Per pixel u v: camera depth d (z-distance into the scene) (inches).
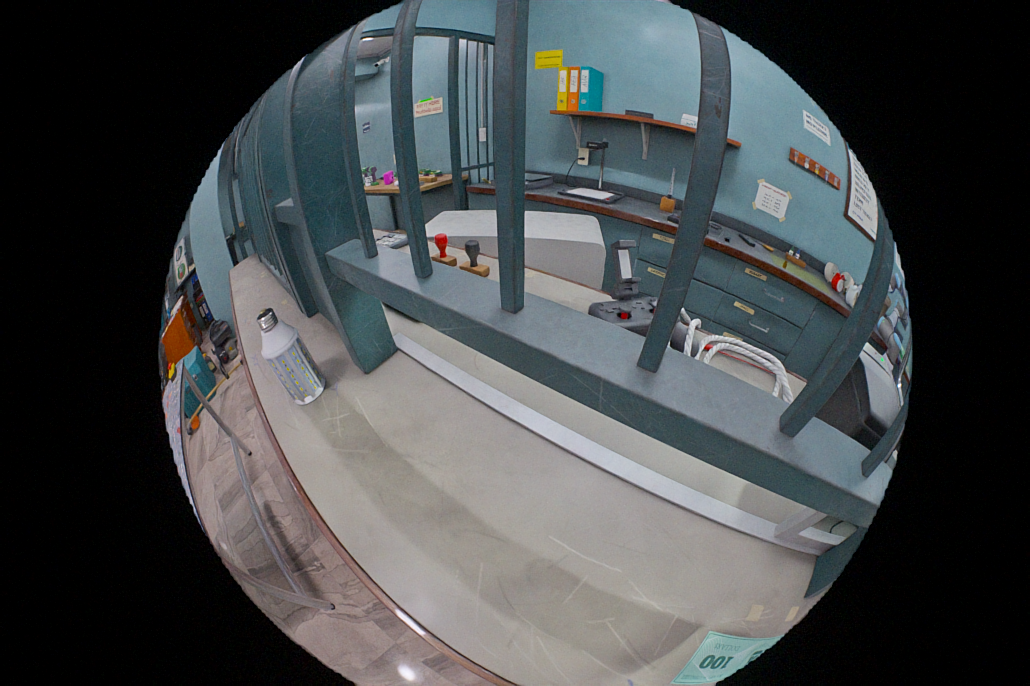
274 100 6.16
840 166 24.31
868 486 2.37
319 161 7.16
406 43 3.05
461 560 7.90
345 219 9.48
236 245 89.95
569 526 8.96
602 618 6.44
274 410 11.52
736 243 45.36
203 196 31.95
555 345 5.39
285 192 11.88
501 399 12.84
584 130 58.72
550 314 6.11
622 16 29.82
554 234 41.74
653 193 59.69
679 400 4.46
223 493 33.45
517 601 6.96
